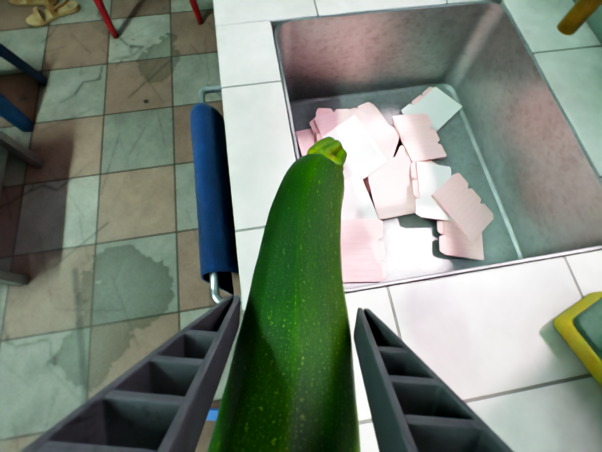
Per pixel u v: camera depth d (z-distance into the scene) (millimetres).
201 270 414
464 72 572
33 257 1124
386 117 588
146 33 1507
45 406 965
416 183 505
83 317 1057
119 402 64
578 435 274
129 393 65
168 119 1339
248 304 119
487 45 506
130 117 1338
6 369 998
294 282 113
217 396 985
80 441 60
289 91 568
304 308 107
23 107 1346
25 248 1134
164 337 1041
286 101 394
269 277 118
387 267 490
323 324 106
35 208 1188
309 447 83
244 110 386
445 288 316
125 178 1239
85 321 1053
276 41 427
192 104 1368
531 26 447
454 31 504
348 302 309
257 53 418
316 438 84
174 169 1257
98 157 1269
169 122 1333
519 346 298
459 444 67
